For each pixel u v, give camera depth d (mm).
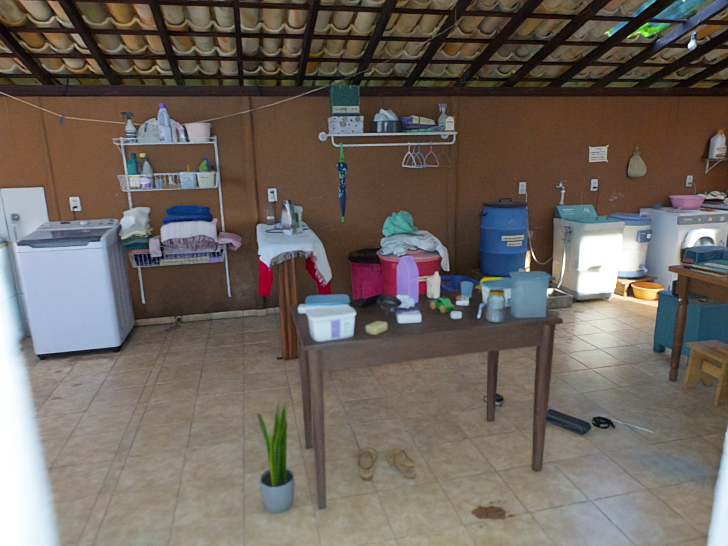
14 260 4295
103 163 4286
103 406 3165
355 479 2395
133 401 3220
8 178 4154
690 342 3171
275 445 2130
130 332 4410
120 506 2249
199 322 4727
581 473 2398
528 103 5015
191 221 4240
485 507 2185
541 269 5483
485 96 4900
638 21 4010
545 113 5079
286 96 4550
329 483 2371
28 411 3124
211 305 4769
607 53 4720
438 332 2090
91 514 2203
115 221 4290
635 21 4040
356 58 4339
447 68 4837
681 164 5576
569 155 5246
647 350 3824
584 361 3654
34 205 4234
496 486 2321
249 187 4575
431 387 3310
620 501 2202
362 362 2087
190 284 4681
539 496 2247
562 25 4181
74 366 3789
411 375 3495
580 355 3761
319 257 3671
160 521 2150
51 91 4134
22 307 4394
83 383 3497
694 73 5398
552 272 5523
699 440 2643
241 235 4682
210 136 4427
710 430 2732
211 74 4389
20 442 446
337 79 4685
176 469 2506
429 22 3907
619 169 5416
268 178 4619
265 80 4645
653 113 5353
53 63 4015
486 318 2244
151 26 3600
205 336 4356
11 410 435
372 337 2047
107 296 3913
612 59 4856
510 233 4763
